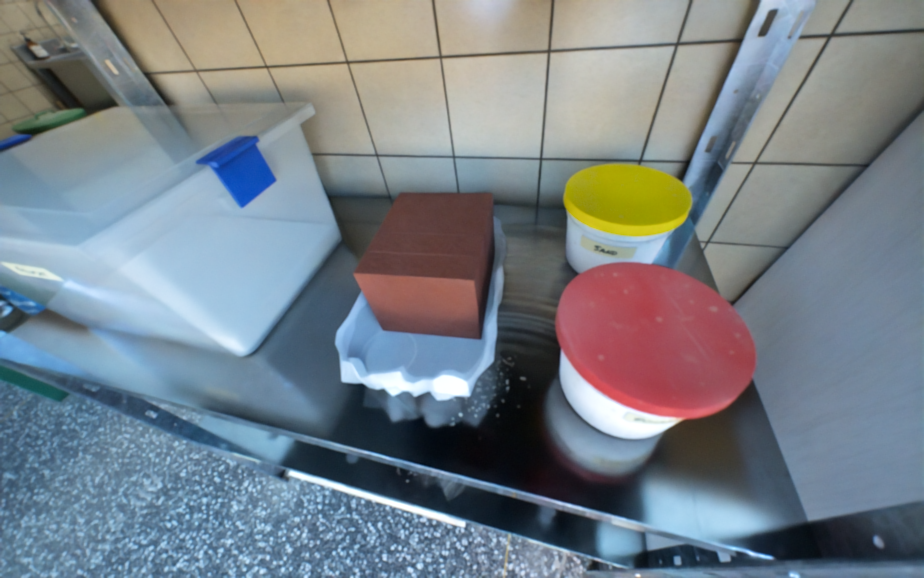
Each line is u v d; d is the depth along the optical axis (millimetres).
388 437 321
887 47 347
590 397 270
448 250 345
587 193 396
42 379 496
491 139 525
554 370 355
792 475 452
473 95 482
